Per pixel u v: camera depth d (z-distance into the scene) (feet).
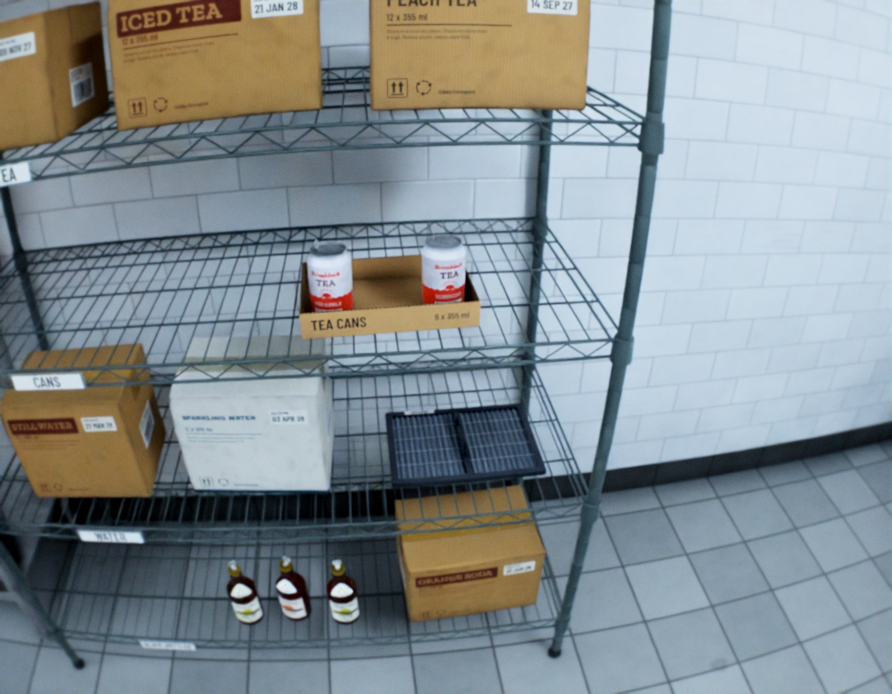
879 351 6.114
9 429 3.370
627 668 4.631
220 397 3.510
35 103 2.464
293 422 3.629
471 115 4.412
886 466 6.516
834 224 5.225
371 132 4.384
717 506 6.208
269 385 3.602
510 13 2.579
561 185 4.756
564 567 5.621
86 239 4.441
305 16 2.560
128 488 3.732
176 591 5.199
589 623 5.060
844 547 5.530
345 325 3.246
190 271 4.704
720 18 4.209
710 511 6.153
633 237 3.006
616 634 4.941
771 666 4.467
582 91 2.790
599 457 3.667
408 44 2.608
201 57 2.551
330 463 4.034
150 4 2.382
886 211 5.228
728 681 4.404
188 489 5.618
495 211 4.797
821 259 5.395
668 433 6.169
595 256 5.088
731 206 5.011
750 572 5.410
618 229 4.994
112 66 2.482
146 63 2.510
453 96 2.747
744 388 6.030
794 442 6.570
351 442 5.697
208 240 4.605
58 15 2.404
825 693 4.122
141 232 4.491
